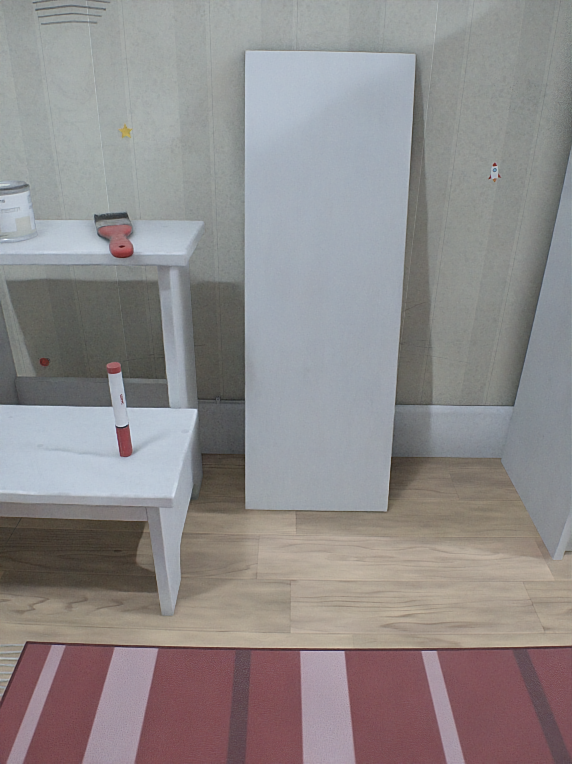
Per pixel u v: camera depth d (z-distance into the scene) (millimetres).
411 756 648
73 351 1102
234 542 968
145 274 1027
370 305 940
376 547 961
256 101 861
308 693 720
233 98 888
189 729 675
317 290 934
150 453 771
